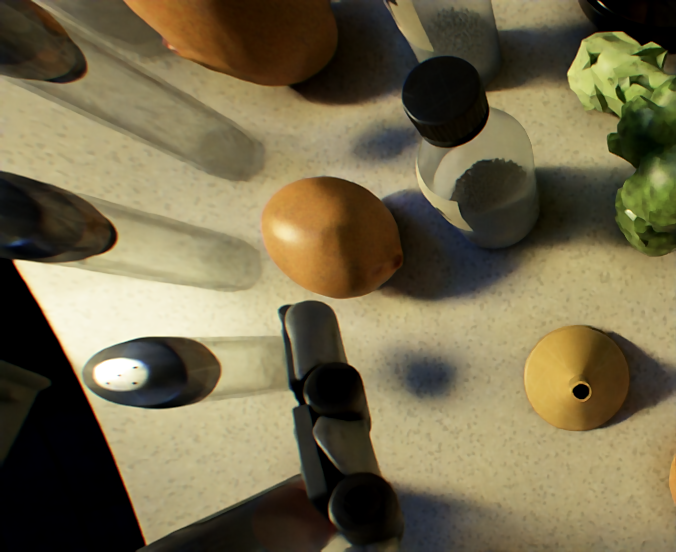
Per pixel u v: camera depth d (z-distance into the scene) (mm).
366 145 251
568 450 287
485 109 140
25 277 220
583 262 285
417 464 267
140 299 228
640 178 193
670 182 184
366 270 211
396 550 64
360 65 247
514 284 277
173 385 161
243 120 235
